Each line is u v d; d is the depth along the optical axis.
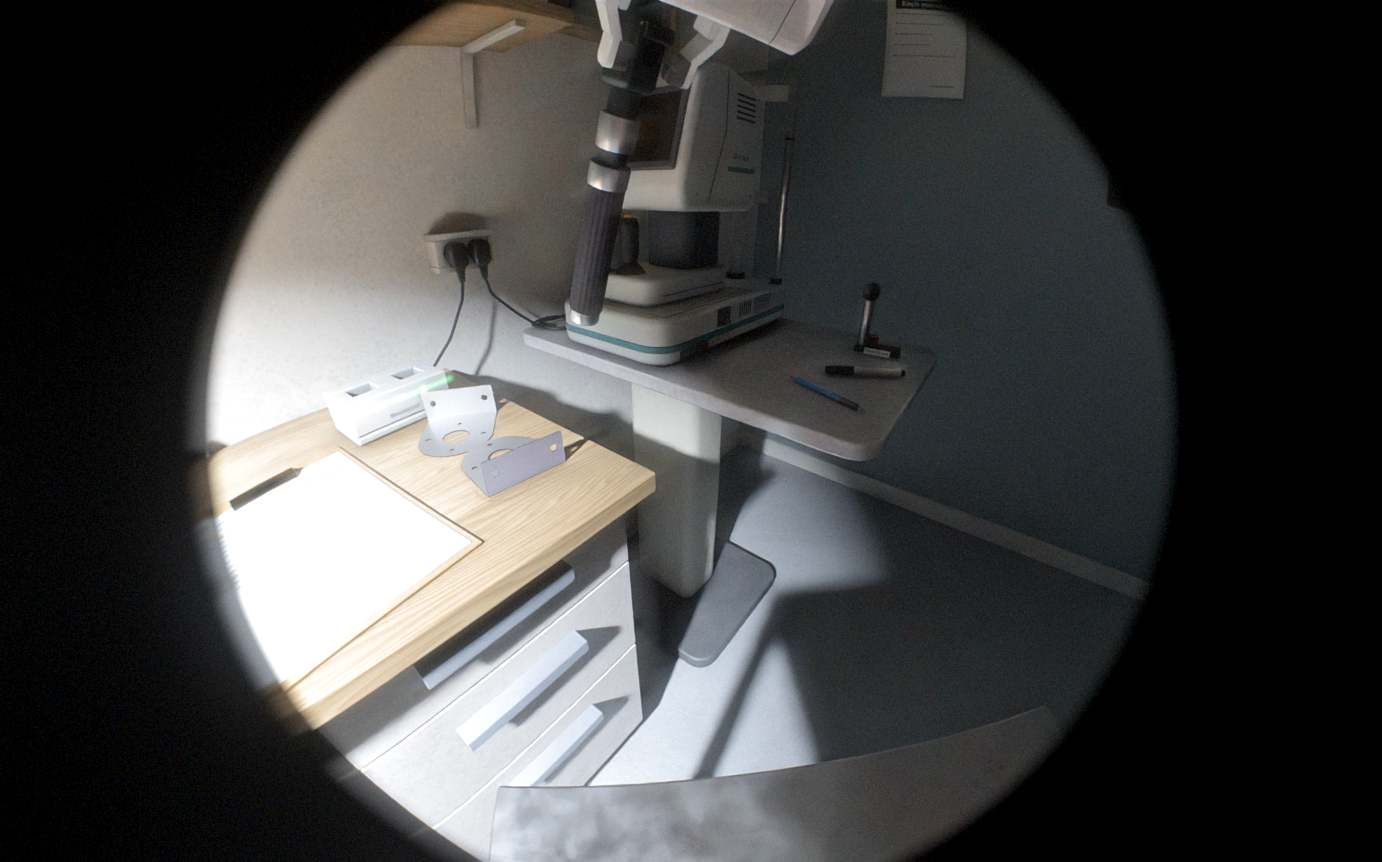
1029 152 0.977
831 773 0.231
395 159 0.613
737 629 1.113
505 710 0.451
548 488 0.476
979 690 0.959
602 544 0.543
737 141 0.684
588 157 0.905
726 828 0.206
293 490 0.439
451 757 0.428
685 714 0.931
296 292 0.562
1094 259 0.976
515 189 0.800
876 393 0.633
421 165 0.649
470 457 0.521
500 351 0.892
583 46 0.794
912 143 1.149
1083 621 1.107
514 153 0.771
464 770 0.451
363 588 0.333
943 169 1.129
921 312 1.322
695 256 0.765
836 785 0.225
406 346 0.731
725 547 1.353
